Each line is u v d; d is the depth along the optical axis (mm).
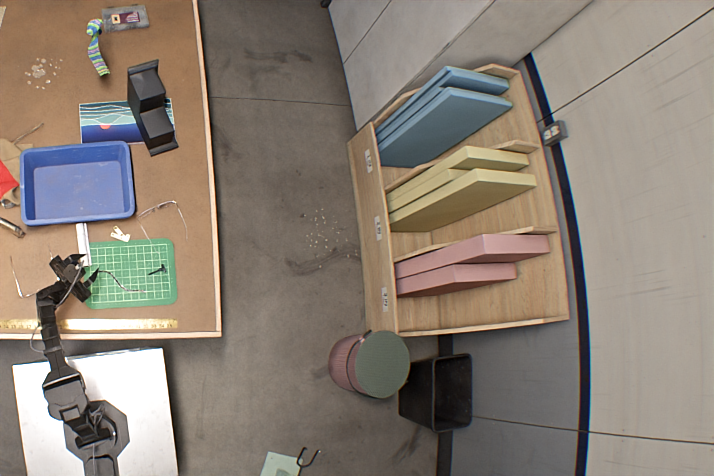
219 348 2305
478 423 1865
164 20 1760
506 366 1710
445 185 1688
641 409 906
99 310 1553
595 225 1197
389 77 2027
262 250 2395
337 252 2394
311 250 2395
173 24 1756
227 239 2405
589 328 1218
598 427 1099
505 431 1654
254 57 2607
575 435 1214
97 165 1640
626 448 938
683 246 780
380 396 1933
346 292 2354
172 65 1719
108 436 1288
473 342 1980
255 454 2205
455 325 2112
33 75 1711
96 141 1656
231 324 2326
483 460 1776
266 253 2392
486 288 1868
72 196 1620
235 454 2206
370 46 2167
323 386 2265
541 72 1399
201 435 2226
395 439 2204
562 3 1091
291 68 2597
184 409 2250
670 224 834
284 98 2558
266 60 2604
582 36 1121
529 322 1375
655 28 764
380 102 2144
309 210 2435
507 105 1577
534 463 1419
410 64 1825
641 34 833
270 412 2244
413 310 2275
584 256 1260
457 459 1988
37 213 1609
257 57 2607
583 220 1261
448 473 2044
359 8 2213
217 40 2626
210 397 2261
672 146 796
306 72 2594
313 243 2402
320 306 2341
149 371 1484
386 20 1964
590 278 1226
